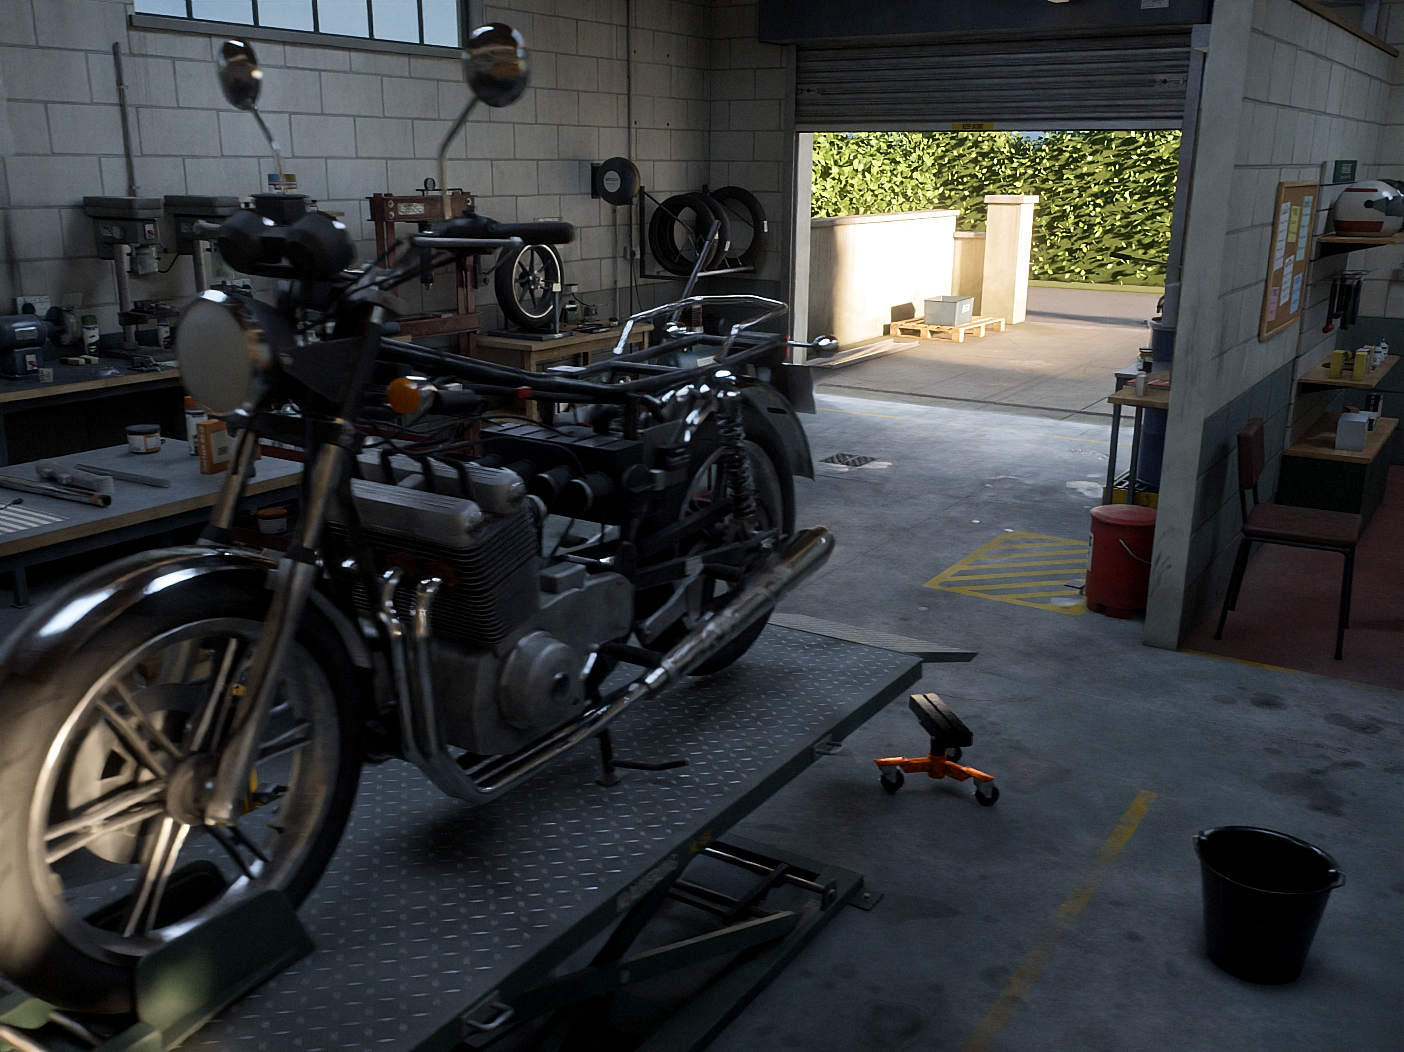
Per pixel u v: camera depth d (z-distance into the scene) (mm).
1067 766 4102
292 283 1987
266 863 2047
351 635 2121
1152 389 5182
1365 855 3599
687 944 2711
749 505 2861
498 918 2156
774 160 10053
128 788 1900
